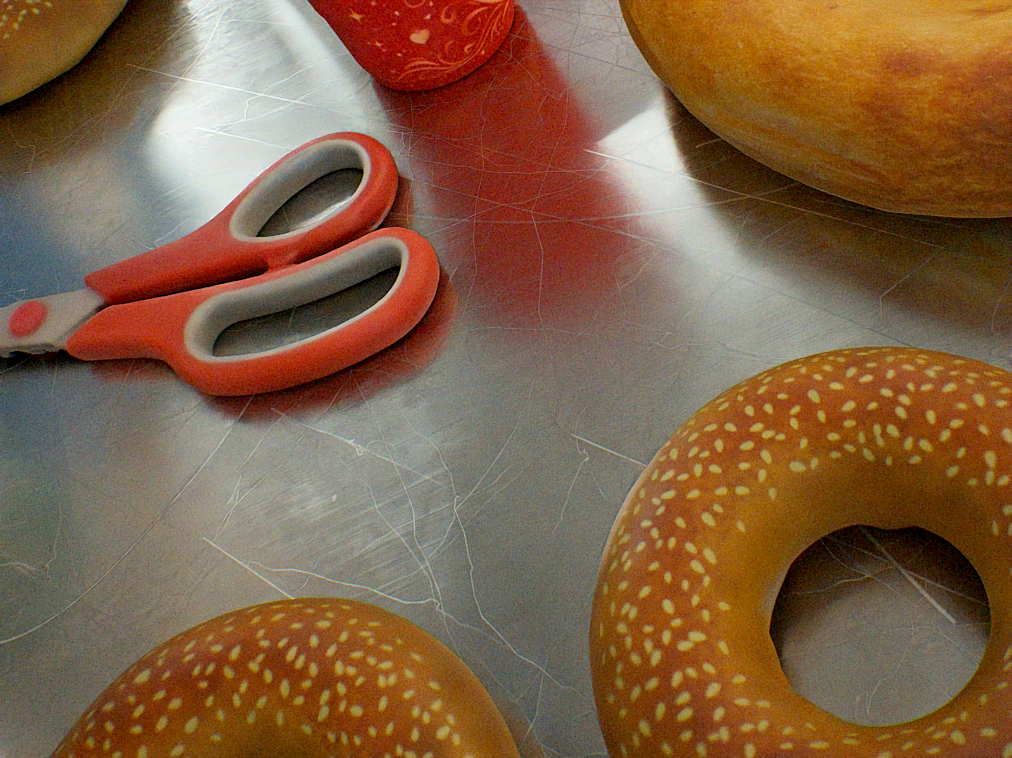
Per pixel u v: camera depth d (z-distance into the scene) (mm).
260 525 307
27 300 369
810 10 303
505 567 281
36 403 354
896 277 297
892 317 290
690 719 216
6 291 387
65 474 335
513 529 286
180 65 432
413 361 324
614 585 237
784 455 243
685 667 222
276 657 246
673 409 293
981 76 270
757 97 298
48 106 440
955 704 210
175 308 345
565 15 389
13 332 361
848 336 291
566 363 309
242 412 330
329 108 395
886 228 306
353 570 292
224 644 250
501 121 368
